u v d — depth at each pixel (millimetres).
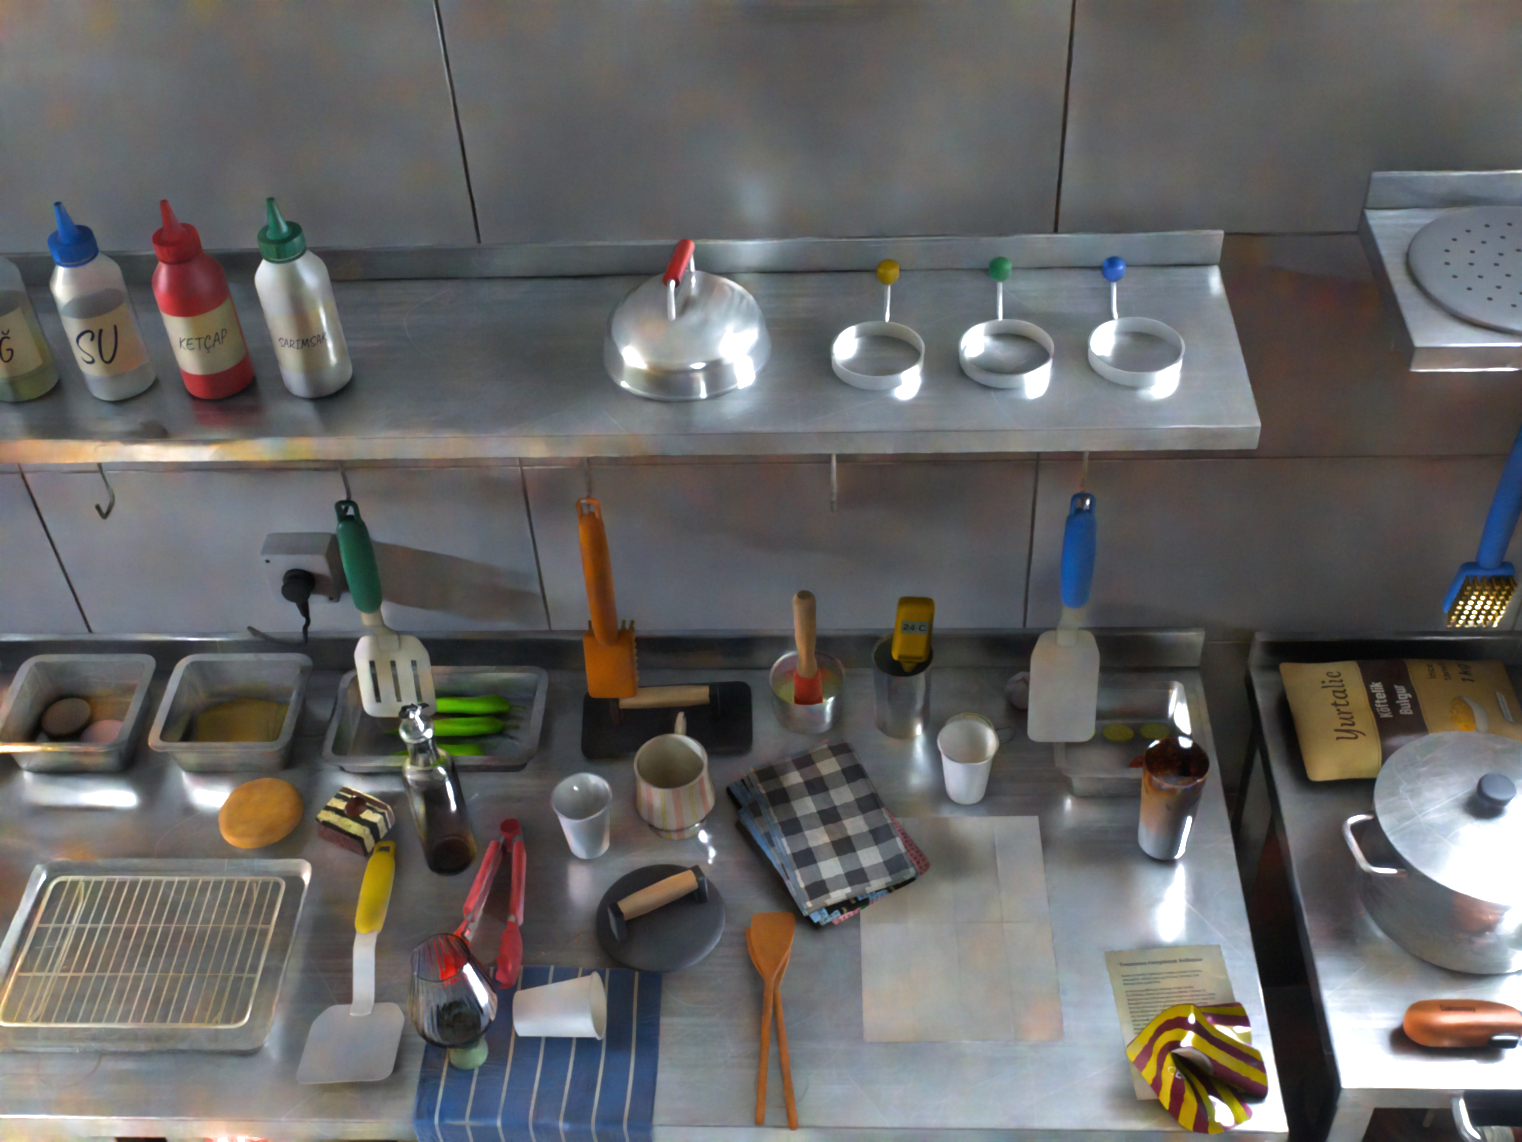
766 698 2232
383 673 2013
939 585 2189
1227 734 2358
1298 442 2012
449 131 1781
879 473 2069
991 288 1832
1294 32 1672
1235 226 1821
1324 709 2113
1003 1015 1888
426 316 1845
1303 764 2114
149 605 2269
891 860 2007
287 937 2004
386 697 2029
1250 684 2223
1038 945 1948
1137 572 2161
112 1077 1886
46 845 2117
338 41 1718
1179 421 1664
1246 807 2343
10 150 1816
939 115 1747
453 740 2205
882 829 2040
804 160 1788
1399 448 2012
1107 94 1724
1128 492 2074
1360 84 1706
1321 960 1918
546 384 1751
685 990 1930
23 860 2103
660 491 2101
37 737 2241
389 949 1987
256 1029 1919
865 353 1763
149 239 1884
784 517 2122
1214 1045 1788
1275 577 2158
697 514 2124
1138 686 2141
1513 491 1775
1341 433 2001
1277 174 1777
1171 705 2154
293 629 2289
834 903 1977
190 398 1763
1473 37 1669
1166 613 2207
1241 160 1768
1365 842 1945
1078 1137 1799
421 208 1844
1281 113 1731
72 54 1738
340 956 1983
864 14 1677
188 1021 1930
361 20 1702
